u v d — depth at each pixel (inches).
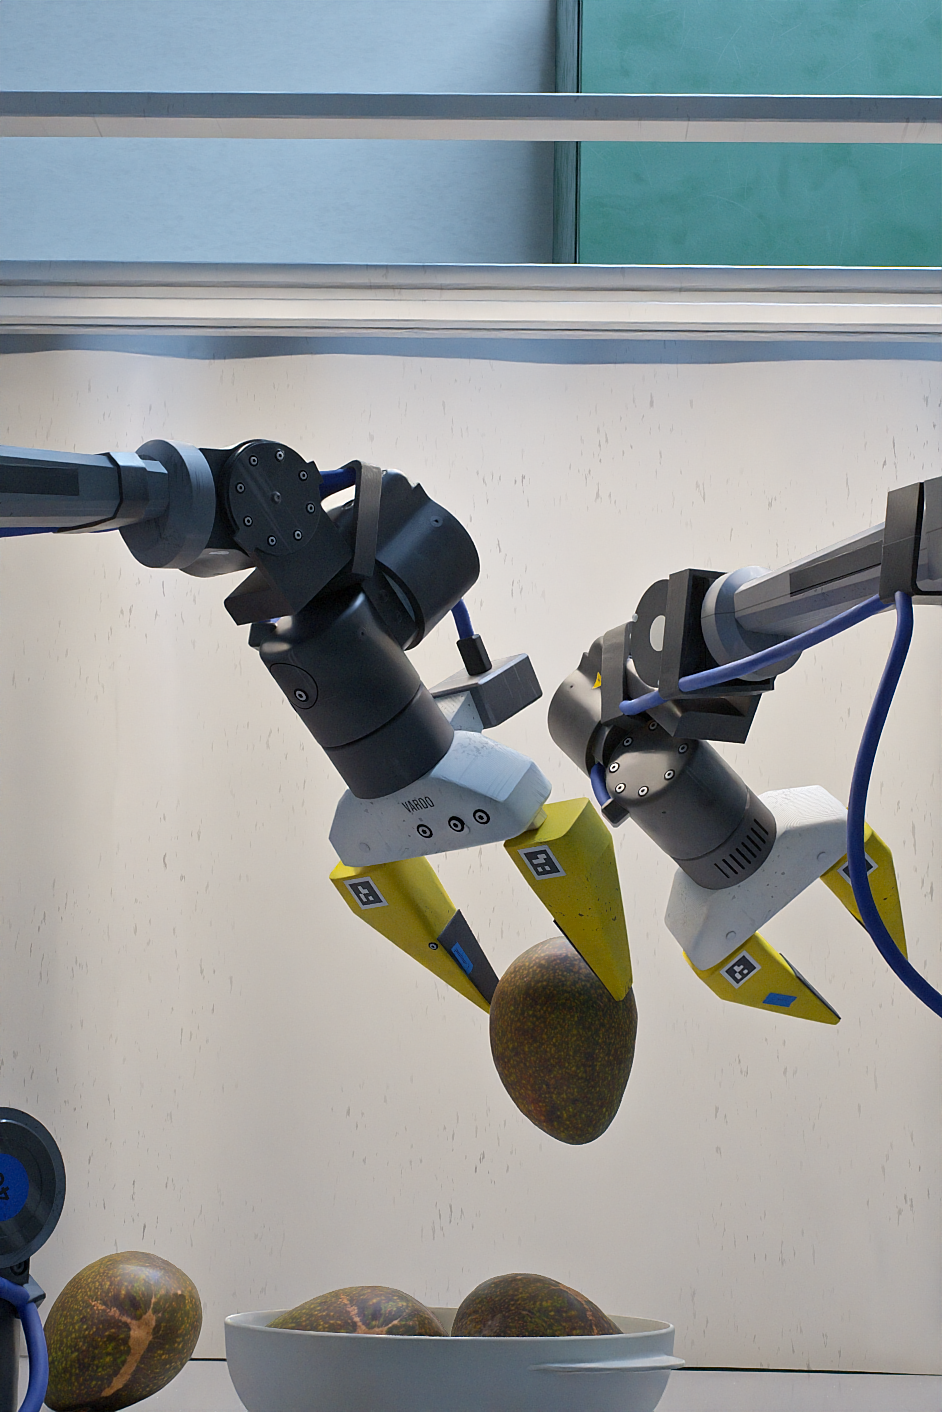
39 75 111.42
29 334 76.04
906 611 48.58
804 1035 72.99
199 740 74.64
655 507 75.28
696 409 75.61
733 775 58.22
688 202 99.67
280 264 73.84
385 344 75.72
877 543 51.31
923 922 72.85
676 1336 72.24
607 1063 52.78
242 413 75.84
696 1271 72.57
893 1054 72.47
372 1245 71.86
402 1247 71.79
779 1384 67.53
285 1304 72.12
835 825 59.38
